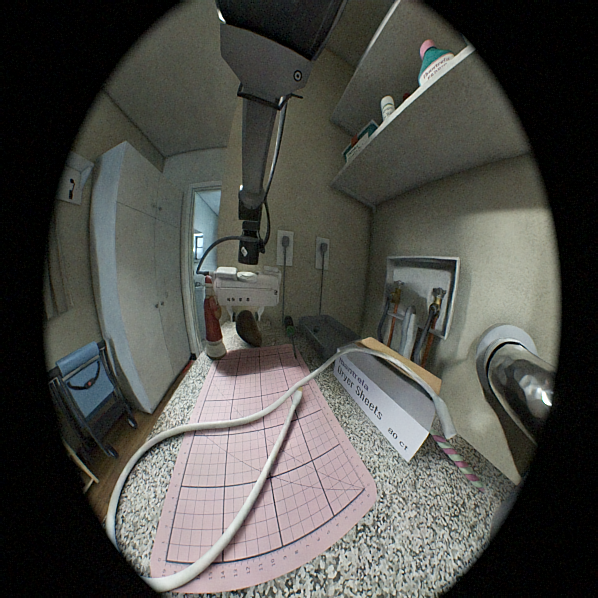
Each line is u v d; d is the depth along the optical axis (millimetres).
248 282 267
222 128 724
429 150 137
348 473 79
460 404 147
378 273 536
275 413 143
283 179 394
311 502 60
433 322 255
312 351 301
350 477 75
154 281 680
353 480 72
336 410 154
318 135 383
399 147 183
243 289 279
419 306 329
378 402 125
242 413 133
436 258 225
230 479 64
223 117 616
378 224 505
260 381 192
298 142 370
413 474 57
